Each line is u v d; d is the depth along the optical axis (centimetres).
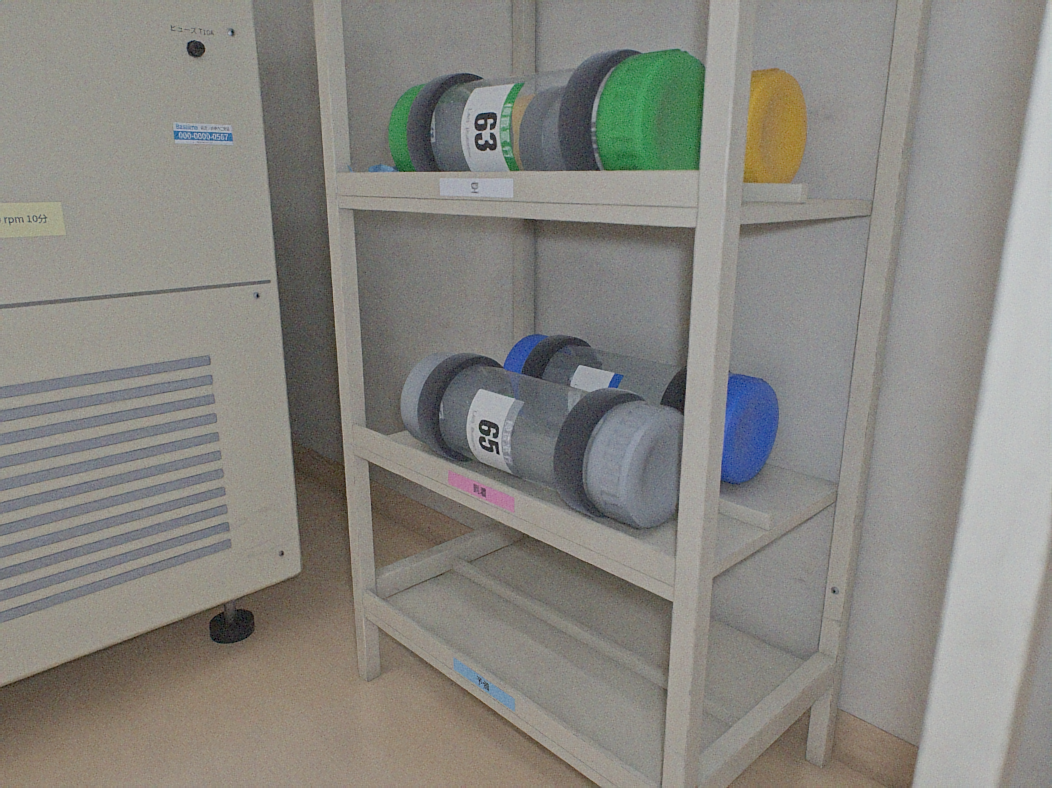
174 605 87.0
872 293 65.5
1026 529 23.0
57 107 69.8
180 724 84.5
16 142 68.2
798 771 78.0
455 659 76.7
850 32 65.1
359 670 92.3
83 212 72.9
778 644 82.1
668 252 82.6
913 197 64.0
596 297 91.2
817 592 77.5
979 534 24.0
